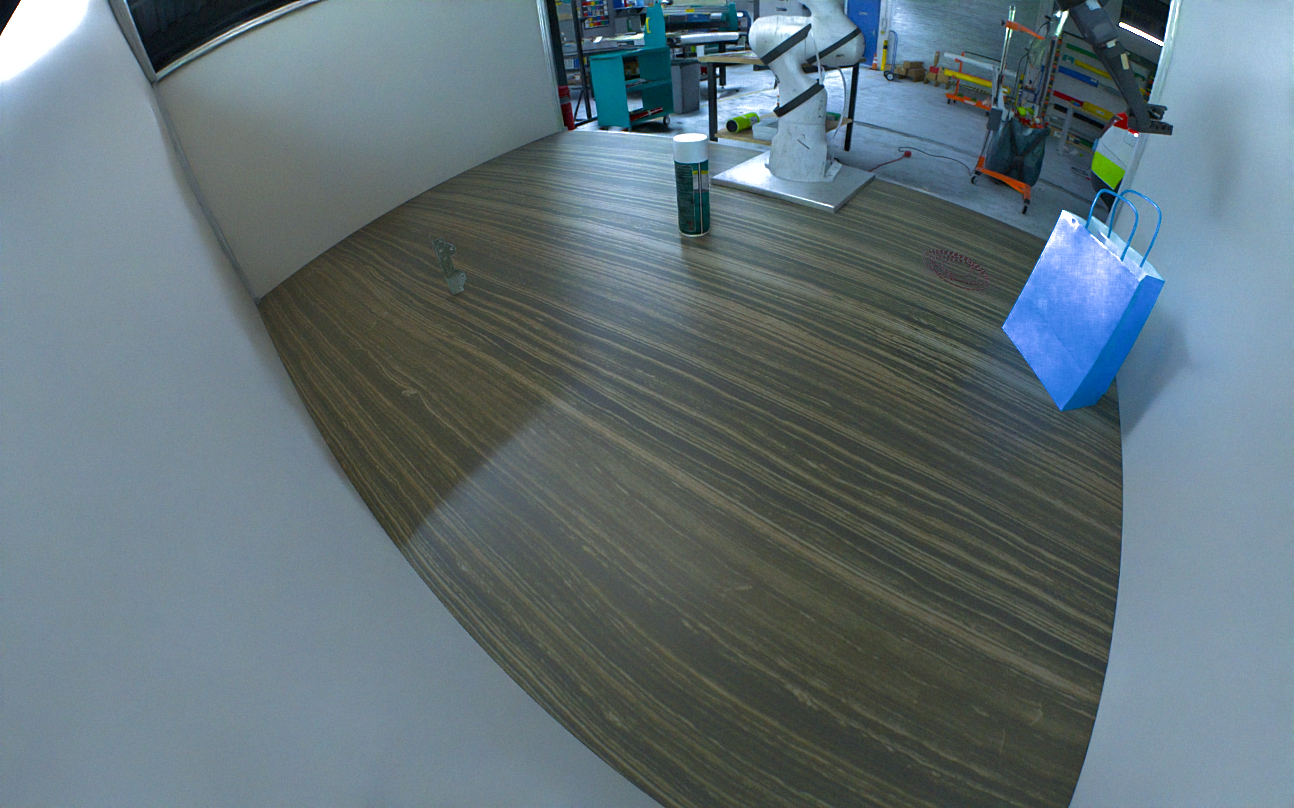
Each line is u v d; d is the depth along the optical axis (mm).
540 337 634
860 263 737
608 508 450
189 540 69
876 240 796
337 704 85
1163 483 329
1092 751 243
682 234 819
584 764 247
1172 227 411
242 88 555
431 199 1139
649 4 8359
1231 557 186
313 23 607
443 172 1233
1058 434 481
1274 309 178
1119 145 2015
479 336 648
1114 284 383
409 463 495
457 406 553
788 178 960
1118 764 201
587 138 1389
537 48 1230
